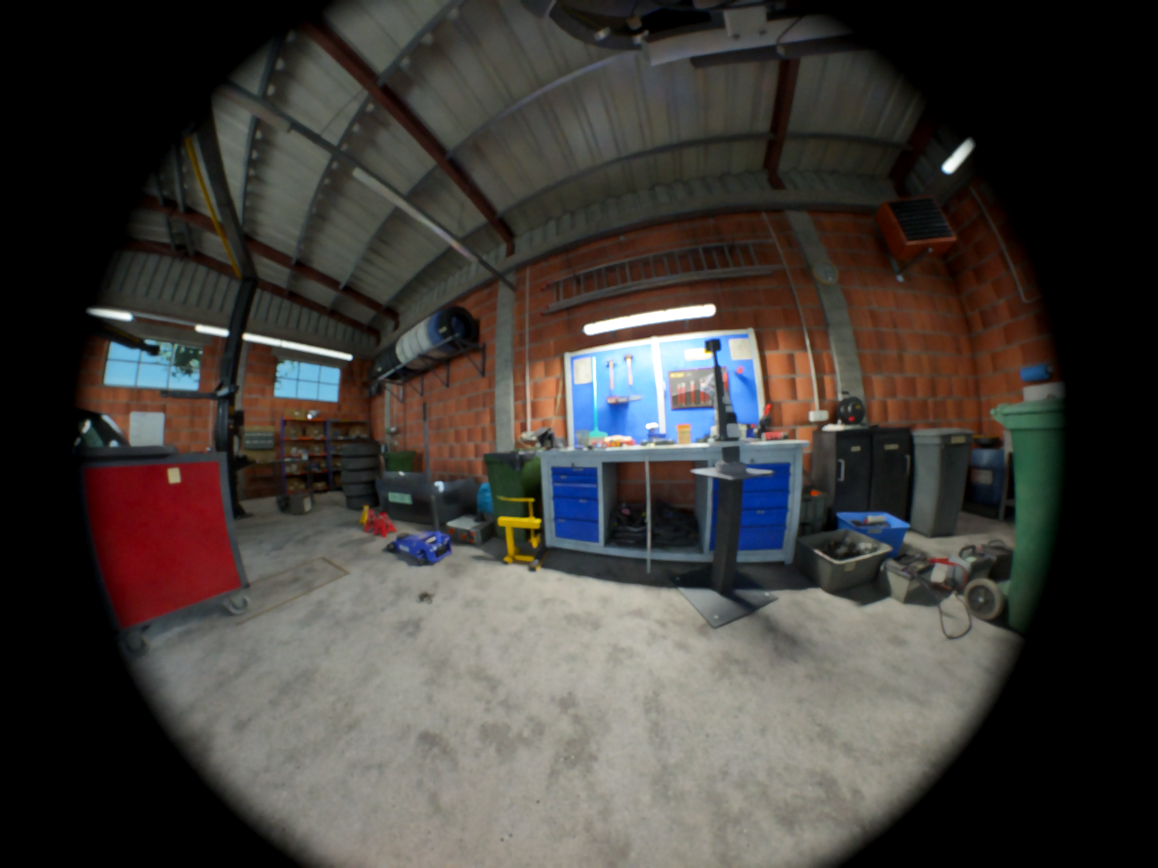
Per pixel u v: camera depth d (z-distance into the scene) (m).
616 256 2.233
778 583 0.944
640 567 1.453
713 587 1.055
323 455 3.830
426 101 0.847
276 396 2.792
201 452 0.391
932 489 0.611
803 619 0.636
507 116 1.199
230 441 1.412
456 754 0.313
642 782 0.250
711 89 0.731
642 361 2.132
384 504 2.505
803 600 0.746
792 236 1.374
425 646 0.725
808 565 0.891
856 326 1.201
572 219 2.593
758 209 1.446
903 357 0.962
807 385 1.501
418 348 2.866
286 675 0.319
